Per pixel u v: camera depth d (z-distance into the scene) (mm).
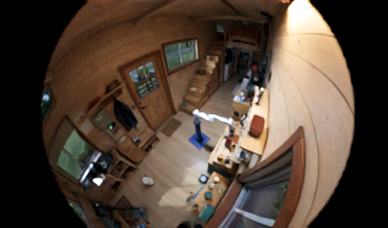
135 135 2034
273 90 908
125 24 905
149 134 2271
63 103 419
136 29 1155
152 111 2566
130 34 1127
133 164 1938
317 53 107
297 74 336
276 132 514
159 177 1894
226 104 3531
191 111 3120
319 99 141
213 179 1171
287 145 292
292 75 412
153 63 2013
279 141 419
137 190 1585
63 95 394
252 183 638
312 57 154
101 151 1309
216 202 944
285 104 485
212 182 1168
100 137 1286
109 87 1130
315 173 75
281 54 684
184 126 2955
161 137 2713
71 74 457
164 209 1330
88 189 661
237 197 712
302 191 85
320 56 93
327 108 94
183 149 2424
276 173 380
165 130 2879
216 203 933
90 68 781
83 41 394
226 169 1166
